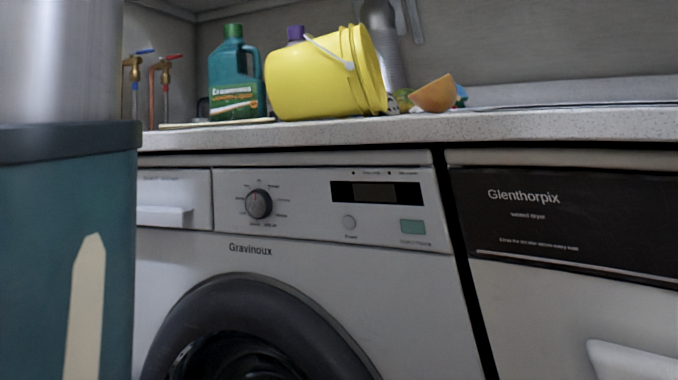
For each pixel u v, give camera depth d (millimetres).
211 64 1108
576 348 442
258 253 623
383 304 528
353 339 539
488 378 511
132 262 200
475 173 507
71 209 171
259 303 566
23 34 189
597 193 452
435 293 505
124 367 183
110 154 197
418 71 1165
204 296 612
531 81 1030
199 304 608
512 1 1091
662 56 933
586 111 446
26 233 154
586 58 990
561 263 453
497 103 1037
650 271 425
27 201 157
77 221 173
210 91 1091
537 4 1062
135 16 1304
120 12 245
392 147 596
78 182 177
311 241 591
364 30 785
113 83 226
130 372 189
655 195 434
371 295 537
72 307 164
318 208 591
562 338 447
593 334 438
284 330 538
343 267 561
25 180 159
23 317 148
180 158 734
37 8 195
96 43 219
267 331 547
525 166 506
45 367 151
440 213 516
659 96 906
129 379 188
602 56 978
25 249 153
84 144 181
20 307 148
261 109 1037
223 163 689
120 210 196
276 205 622
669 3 949
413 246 522
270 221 621
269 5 1441
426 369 494
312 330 531
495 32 1093
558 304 453
